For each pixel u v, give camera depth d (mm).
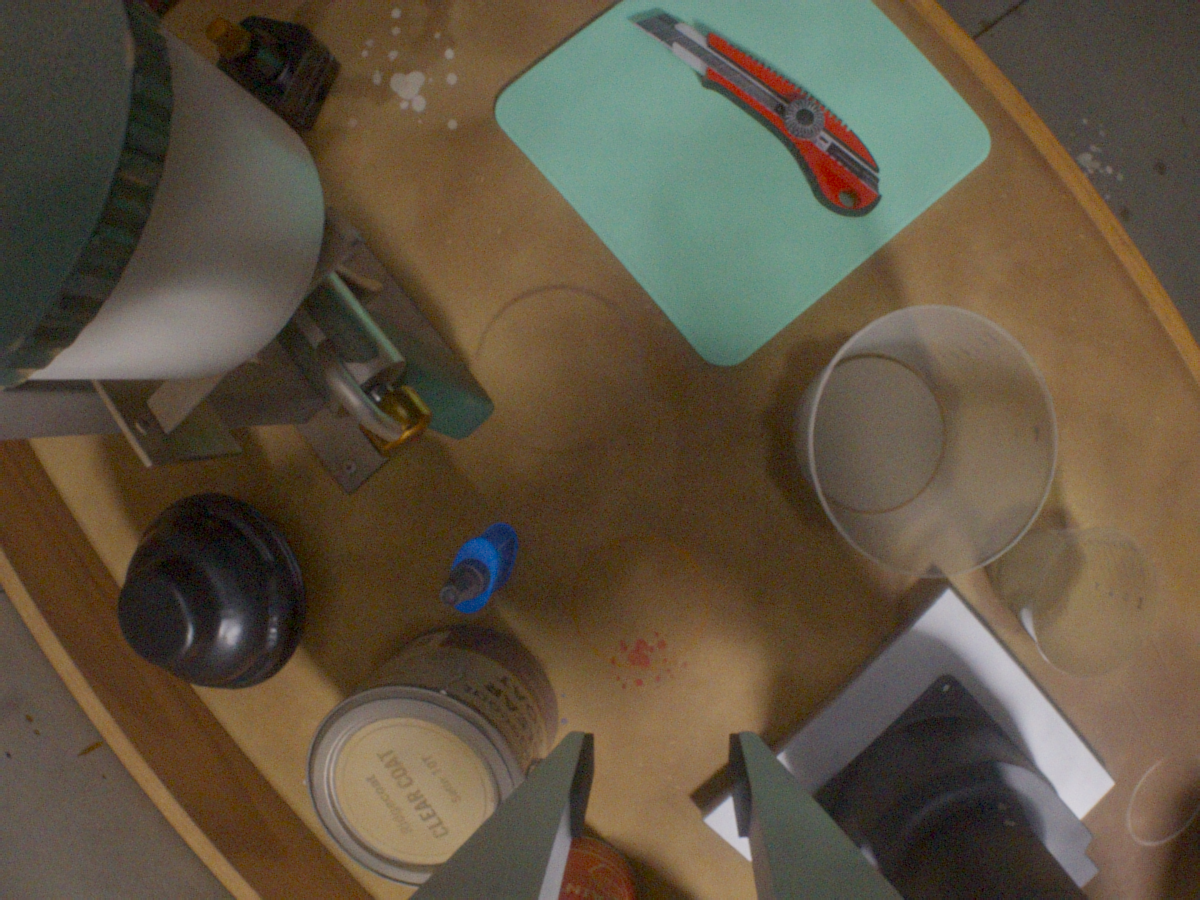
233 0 484
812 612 473
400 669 405
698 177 461
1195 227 1248
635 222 466
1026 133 443
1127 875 462
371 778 380
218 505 422
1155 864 459
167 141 147
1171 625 451
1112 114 1253
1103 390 448
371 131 481
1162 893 459
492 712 385
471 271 480
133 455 508
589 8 464
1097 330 446
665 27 449
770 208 458
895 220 451
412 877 378
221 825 443
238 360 246
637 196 465
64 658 426
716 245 462
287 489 499
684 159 461
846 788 446
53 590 451
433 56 474
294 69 426
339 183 484
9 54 135
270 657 421
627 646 485
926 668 454
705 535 477
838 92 449
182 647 371
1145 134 1247
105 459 511
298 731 508
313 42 427
